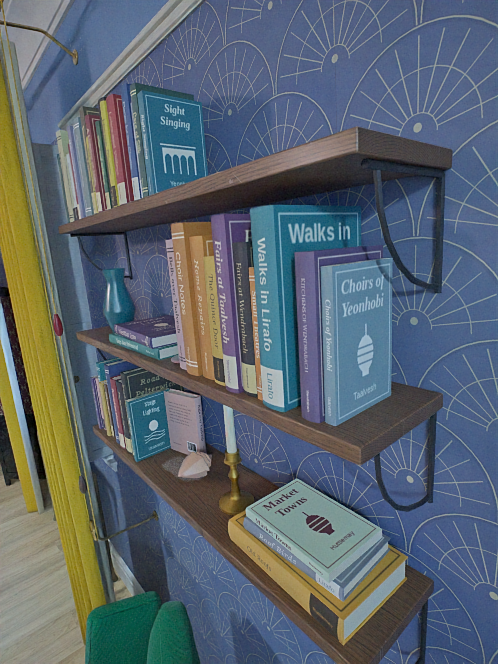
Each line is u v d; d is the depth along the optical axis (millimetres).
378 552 614
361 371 500
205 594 1364
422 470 602
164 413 1089
